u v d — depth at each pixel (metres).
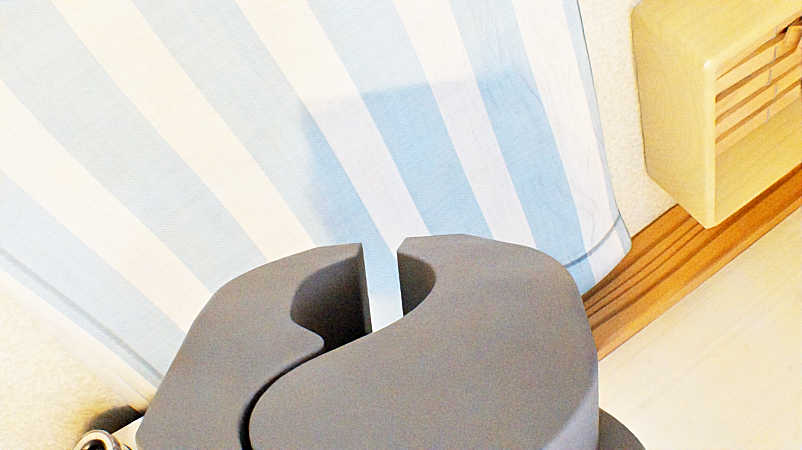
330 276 0.176
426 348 0.129
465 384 0.118
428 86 0.343
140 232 0.316
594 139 0.412
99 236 0.307
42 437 0.362
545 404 0.110
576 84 0.384
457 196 0.395
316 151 0.335
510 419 0.108
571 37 0.366
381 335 0.135
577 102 0.390
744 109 0.426
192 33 0.276
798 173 0.488
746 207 0.487
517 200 0.418
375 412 0.113
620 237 0.471
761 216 0.481
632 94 0.418
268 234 0.350
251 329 0.142
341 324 0.181
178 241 0.328
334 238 0.371
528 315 0.137
